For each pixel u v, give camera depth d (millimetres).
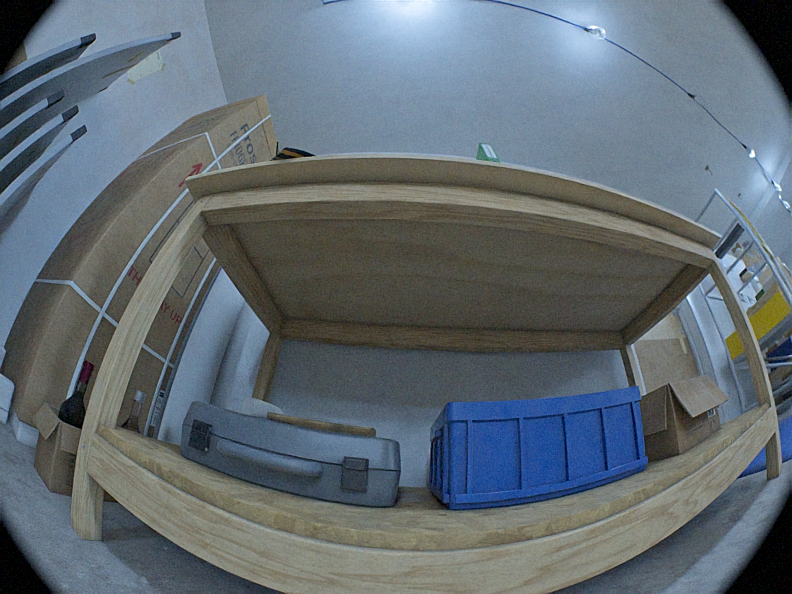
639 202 410
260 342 1004
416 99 1557
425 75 1399
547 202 451
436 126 1718
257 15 965
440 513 279
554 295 726
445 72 1363
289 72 1381
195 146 771
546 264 624
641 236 409
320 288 793
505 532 175
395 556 163
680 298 548
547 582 124
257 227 601
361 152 1949
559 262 611
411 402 866
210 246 562
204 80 1180
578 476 290
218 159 930
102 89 456
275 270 737
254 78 1385
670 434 287
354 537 181
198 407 365
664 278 582
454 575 147
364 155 451
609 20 669
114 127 660
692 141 1058
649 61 759
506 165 435
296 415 839
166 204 696
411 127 1746
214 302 854
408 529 199
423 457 756
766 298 531
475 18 998
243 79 1376
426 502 375
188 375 691
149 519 149
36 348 234
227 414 366
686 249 396
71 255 422
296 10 985
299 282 776
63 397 291
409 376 921
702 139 973
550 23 882
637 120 1210
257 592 215
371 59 1324
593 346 852
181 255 429
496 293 745
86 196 625
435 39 1170
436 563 157
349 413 847
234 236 614
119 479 167
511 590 128
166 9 529
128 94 652
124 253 542
